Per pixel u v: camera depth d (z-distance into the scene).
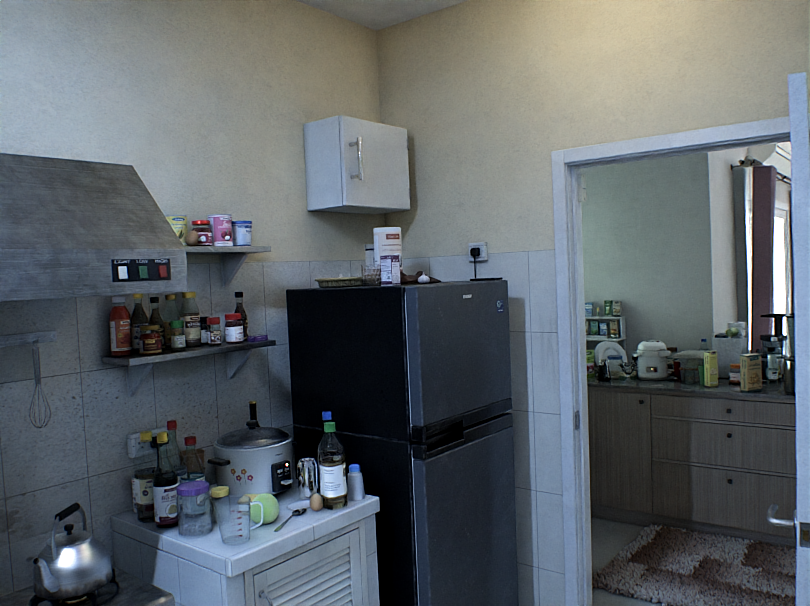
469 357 2.479
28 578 1.976
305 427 2.608
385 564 2.397
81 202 1.693
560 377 2.737
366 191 2.833
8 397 1.944
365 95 3.166
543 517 2.834
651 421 4.002
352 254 3.089
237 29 2.594
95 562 1.783
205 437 2.471
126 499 2.226
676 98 2.406
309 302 2.552
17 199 1.572
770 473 3.618
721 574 3.349
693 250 4.408
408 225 3.180
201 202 2.467
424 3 2.926
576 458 2.728
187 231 2.420
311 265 2.891
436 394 2.320
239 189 2.600
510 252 2.858
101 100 2.170
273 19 2.735
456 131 2.986
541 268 2.775
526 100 2.770
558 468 2.779
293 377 2.631
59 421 2.059
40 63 2.018
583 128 2.628
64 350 2.074
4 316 1.938
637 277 4.647
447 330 2.373
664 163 4.488
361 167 2.722
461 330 2.441
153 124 2.316
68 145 2.087
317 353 2.542
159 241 1.755
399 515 2.343
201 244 2.336
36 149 2.011
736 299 4.860
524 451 2.872
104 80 2.178
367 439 2.413
